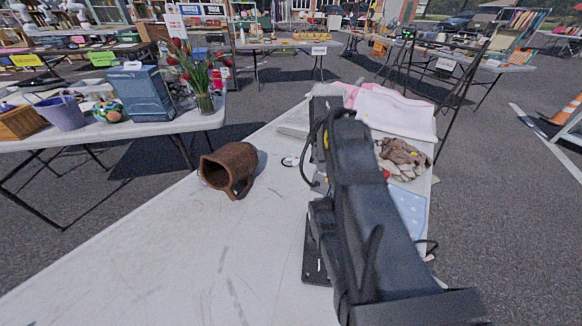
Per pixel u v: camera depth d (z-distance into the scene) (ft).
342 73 14.416
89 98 3.780
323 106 1.064
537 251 3.967
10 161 5.760
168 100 3.064
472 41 8.637
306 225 1.660
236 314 1.193
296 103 9.741
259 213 1.782
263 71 14.285
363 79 13.349
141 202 4.712
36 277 1.310
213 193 1.955
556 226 4.452
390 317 0.374
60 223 4.196
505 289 3.404
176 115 3.282
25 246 3.771
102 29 11.833
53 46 8.011
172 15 8.591
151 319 1.159
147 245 1.517
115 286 1.289
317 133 0.999
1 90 3.681
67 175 5.363
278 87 11.567
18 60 7.279
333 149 0.689
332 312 1.214
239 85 11.689
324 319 1.185
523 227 4.417
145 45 8.634
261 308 1.221
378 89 3.641
